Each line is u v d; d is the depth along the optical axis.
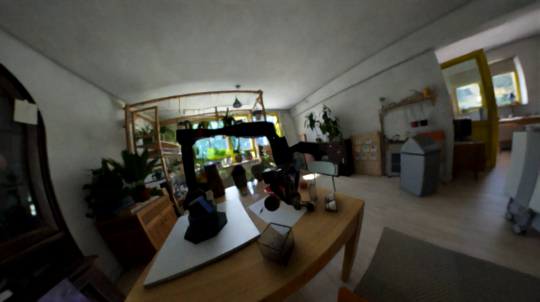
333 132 2.174
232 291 0.122
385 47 0.807
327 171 0.927
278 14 0.564
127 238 0.401
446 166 0.516
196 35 0.568
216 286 0.129
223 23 0.552
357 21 0.558
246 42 0.834
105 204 0.352
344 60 1.249
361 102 1.588
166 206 0.955
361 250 0.522
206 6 0.364
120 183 0.544
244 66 1.223
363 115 1.631
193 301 0.088
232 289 0.126
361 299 0.131
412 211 0.563
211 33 0.609
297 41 0.913
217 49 0.816
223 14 0.472
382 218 0.702
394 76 0.929
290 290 0.146
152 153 1.072
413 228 0.427
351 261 0.329
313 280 0.438
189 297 0.093
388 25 0.483
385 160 1.375
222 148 2.494
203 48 0.737
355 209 0.296
